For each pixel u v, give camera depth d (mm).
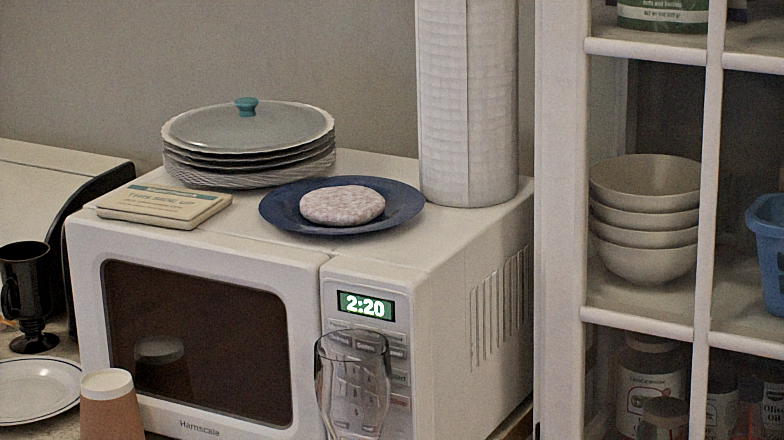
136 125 2519
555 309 1845
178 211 1861
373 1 2216
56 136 2615
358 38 2250
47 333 2279
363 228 1792
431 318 1737
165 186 1959
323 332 1769
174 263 1846
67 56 2541
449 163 1873
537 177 1819
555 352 1866
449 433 1830
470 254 1802
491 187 1886
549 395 1892
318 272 1751
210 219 1881
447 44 1817
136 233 1861
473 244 1805
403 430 1762
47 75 2577
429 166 1895
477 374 1876
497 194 1894
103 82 2522
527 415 2023
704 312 1750
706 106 1664
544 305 1852
